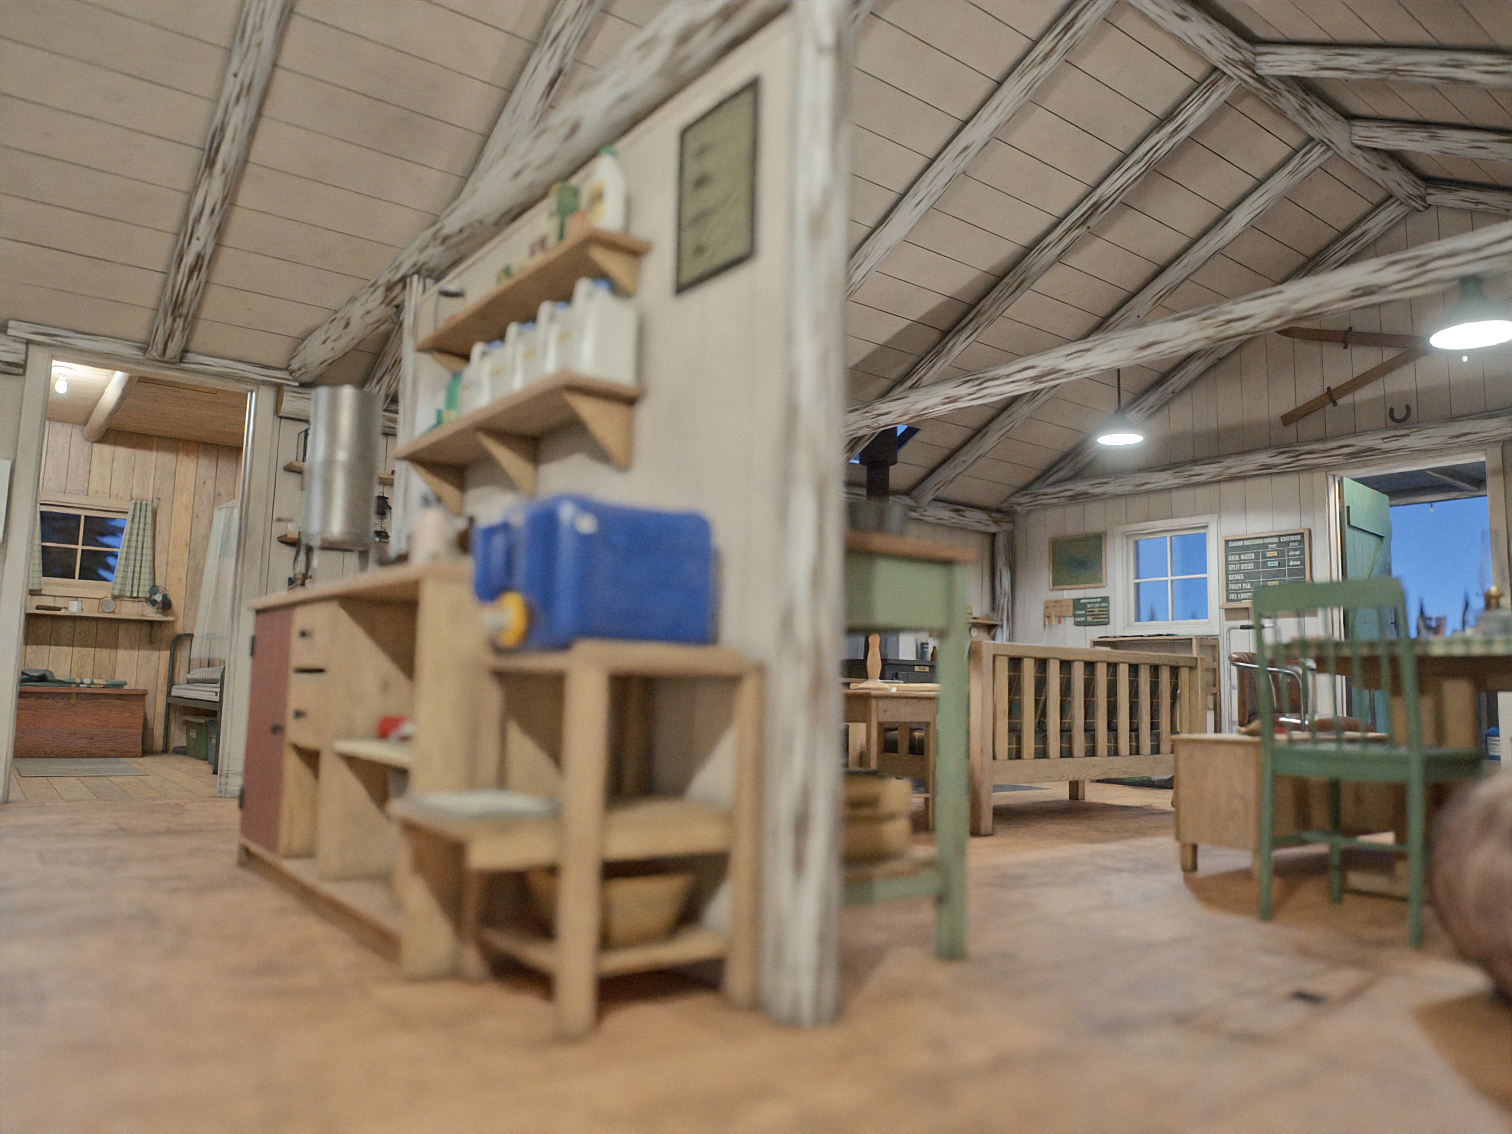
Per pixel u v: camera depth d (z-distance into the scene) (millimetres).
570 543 1851
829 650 1894
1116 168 5399
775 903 1877
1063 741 4830
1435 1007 1959
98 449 7559
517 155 3059
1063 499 7878
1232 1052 1700
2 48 3514
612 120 2726
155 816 4195
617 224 2472
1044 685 4836
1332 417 6458
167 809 4430
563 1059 1611
